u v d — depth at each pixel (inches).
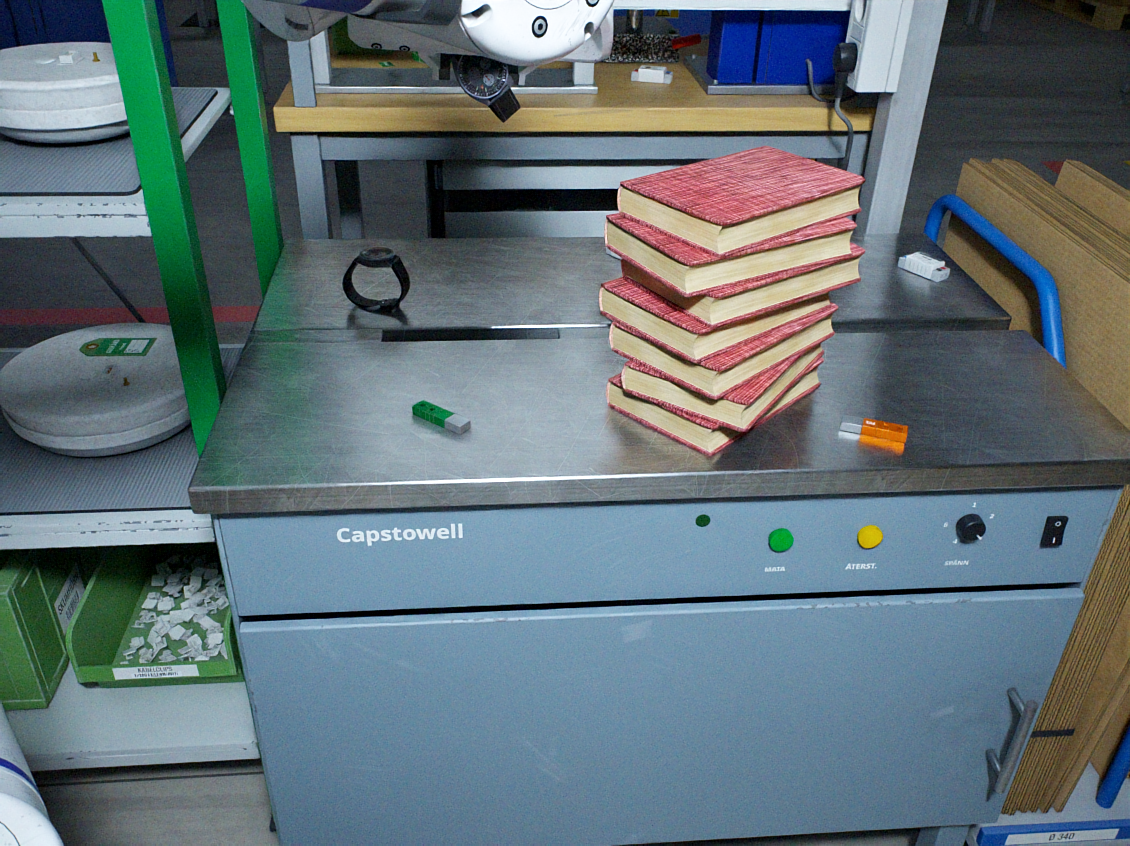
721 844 57.35
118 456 49.76
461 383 41.20
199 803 58.89
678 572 39.62
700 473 36.20
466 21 16.71
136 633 60.08
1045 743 53.10
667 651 41.02
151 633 59.39
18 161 41.17
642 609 39.98
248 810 58.56
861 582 40.73
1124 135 181.45
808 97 59.75
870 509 38.72
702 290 34.04
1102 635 48.97
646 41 65.71
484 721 42.32
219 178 151.27
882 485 37.14
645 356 37.43
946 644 42.16
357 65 63.97
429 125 56.53
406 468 35.98
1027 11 285.55
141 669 53.66
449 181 61.23
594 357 43.35
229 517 36.40
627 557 38.99
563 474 35.88
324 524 36.92
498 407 39.67
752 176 36.83
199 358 41.37
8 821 19.29
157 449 50.36
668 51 66.16
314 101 55.33
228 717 55.30
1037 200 51.24
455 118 56.45
